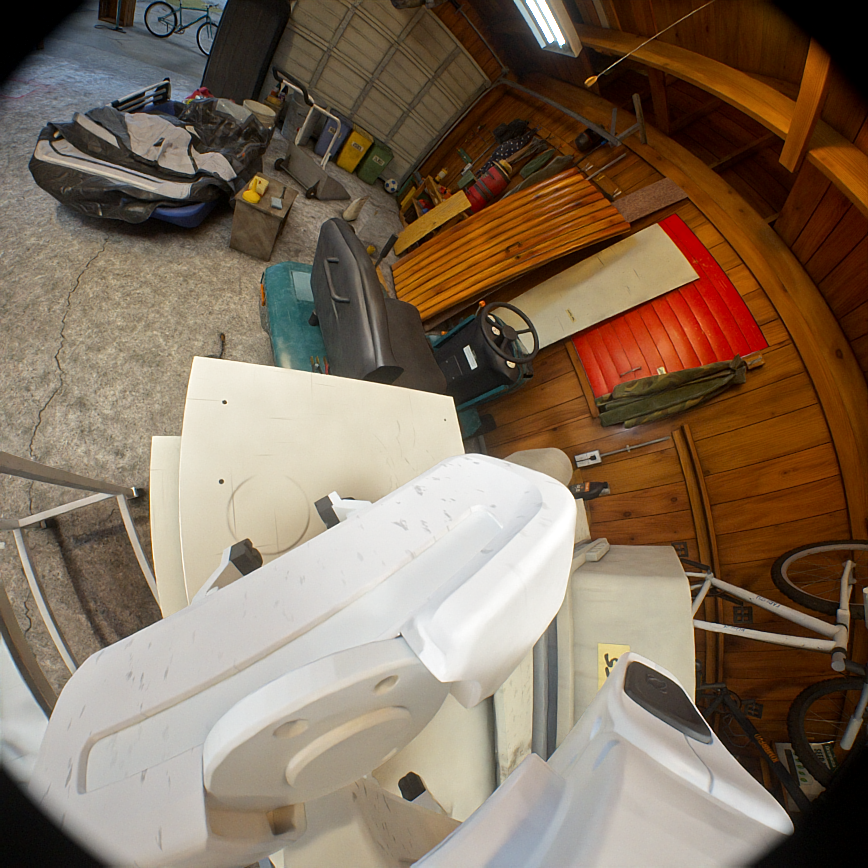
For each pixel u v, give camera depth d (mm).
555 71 1252
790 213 424
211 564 150
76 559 396
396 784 147
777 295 641
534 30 709
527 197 1545
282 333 669
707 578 740
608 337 1456
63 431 457
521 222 1568
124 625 435
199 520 155
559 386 1740
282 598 58
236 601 58
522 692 264
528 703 264
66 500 423
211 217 1062
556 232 1411
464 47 1305
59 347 466
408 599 56
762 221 612
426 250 2029
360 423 302
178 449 169
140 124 440
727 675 649
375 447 306
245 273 1180
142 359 729
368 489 280
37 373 395
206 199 783
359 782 55
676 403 1057
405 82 1664
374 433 312
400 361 795
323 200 1874
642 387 1211
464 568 58
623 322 1371
